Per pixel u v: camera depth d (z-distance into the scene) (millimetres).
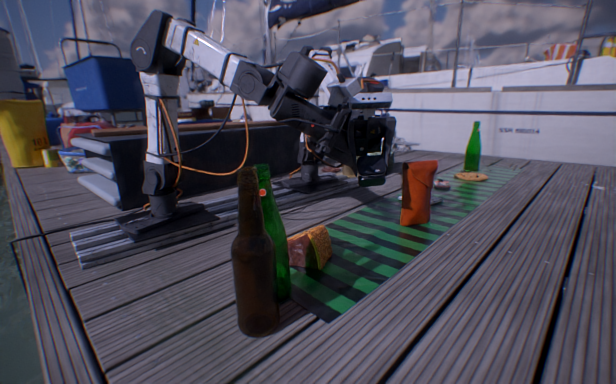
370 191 1083
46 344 406
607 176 1213
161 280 552
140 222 711
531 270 555
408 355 375
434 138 2355
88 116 1794
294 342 399
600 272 544
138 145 932
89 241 652
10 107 1635
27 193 1168
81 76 2417
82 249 649
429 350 381
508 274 544
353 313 452
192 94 5227
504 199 958
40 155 1724
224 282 541
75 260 642
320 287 518
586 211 843
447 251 633
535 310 449
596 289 496
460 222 783
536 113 1951
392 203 944
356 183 1149
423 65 3745
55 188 1233
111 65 2226
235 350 389
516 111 2007
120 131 1048
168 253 657
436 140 2352
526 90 1952
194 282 543
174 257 636
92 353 435
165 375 355
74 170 1498
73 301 516
